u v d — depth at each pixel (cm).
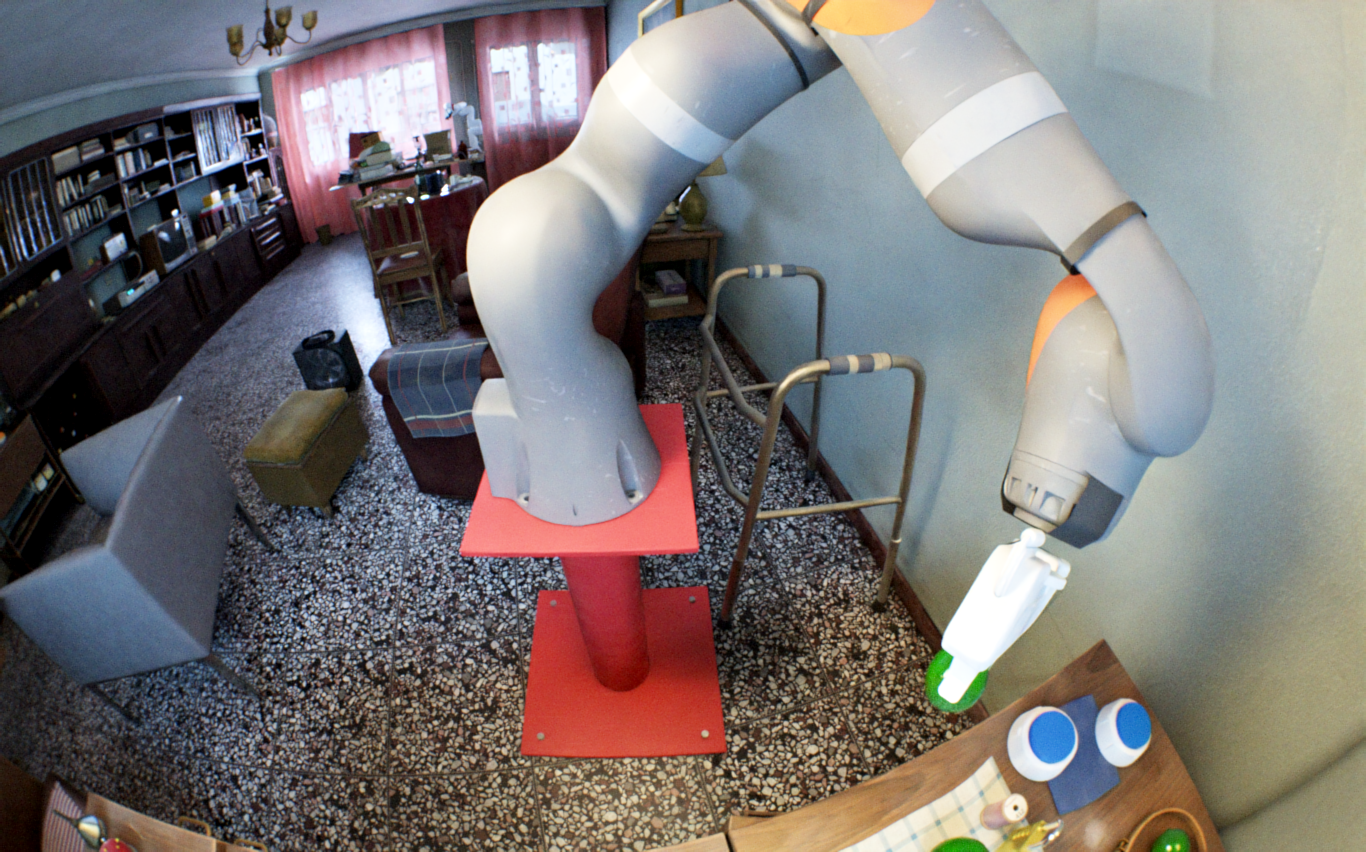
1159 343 18.8
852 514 161.6
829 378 166.7
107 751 61.1
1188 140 36.8
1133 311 19.5
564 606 136.5
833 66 35.9
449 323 290.5
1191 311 18.0
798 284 176.6
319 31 318.7
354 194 500.2
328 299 344.2
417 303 320.4
